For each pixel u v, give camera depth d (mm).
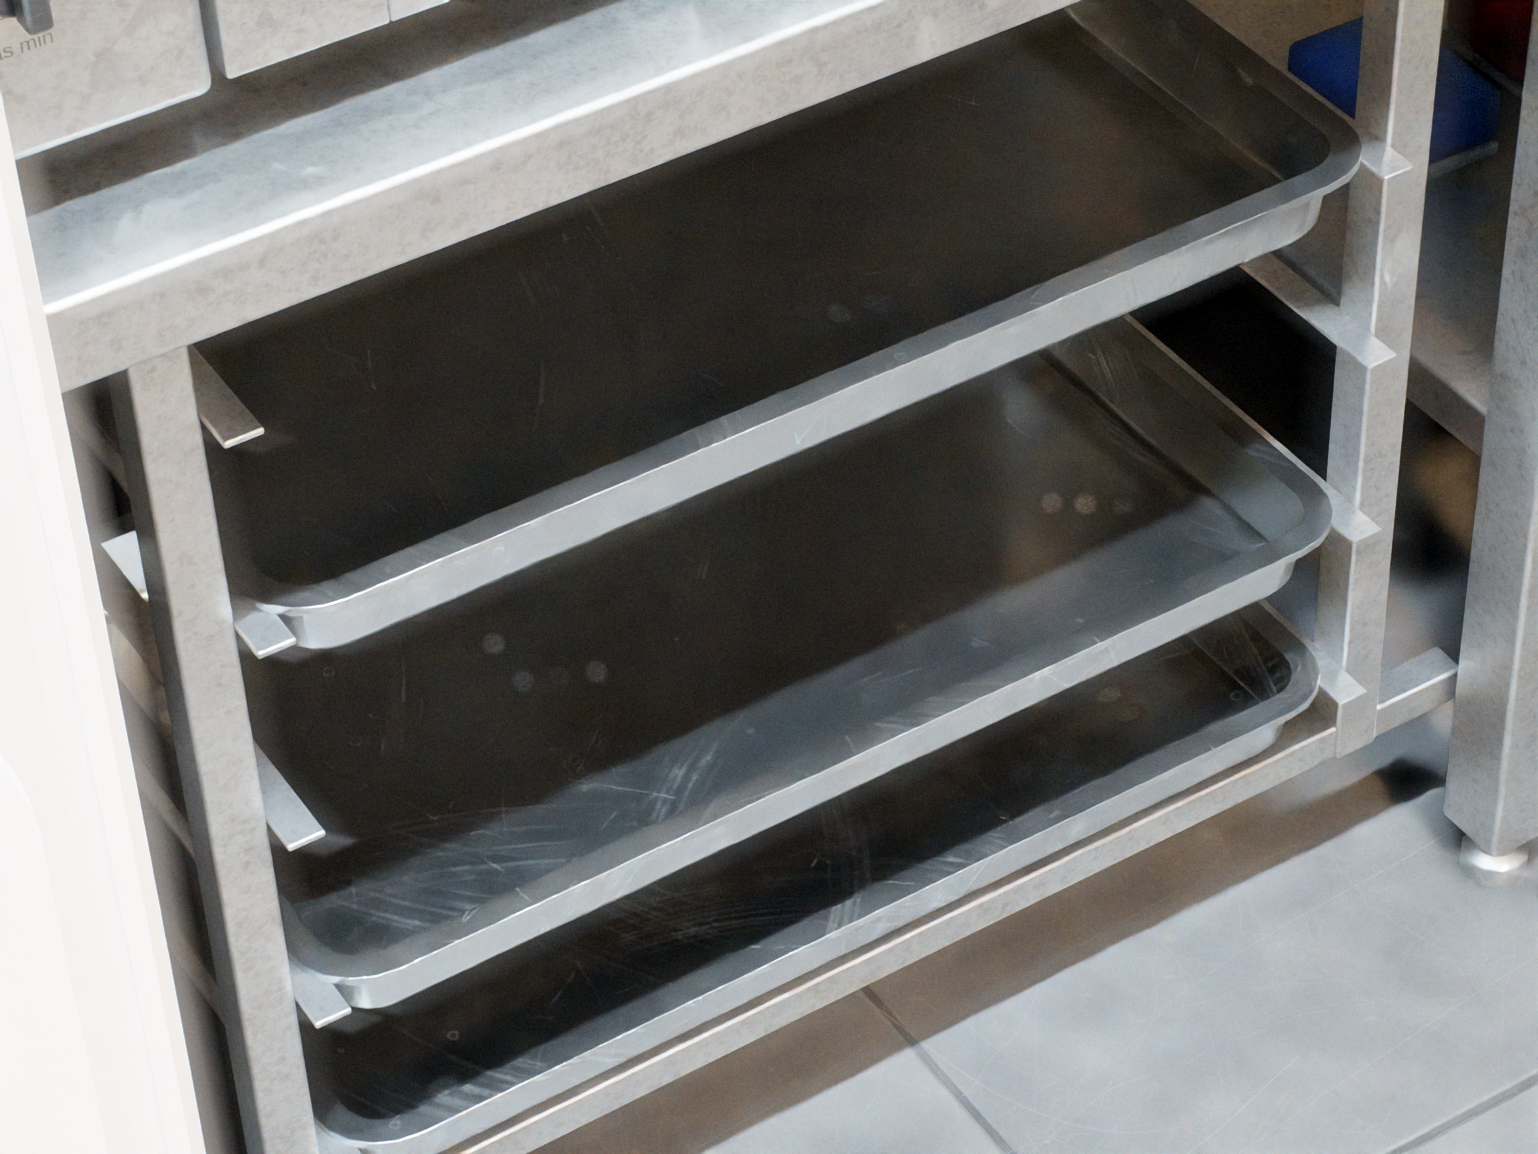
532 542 1534
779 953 1745
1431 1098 1887
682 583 1840
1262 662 1899
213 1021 1948
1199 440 1871
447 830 1722
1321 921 1976
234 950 1569
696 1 1380
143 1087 337
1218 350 2325
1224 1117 1882
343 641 1509
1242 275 2379
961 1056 1915
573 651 1807
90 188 1306
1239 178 1727
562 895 1639
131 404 1389
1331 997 1937
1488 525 1851
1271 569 1781
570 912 1670
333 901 1692
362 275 1320
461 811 1731
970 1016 1934
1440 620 2141
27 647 302
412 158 1314
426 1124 1677
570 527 1541
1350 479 1809
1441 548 2186
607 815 1726
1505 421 1807
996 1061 1912
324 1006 1599
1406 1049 1911
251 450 1606
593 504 1540
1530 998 1934
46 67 1250
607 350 1649
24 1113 282
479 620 1825
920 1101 1894
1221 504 1868
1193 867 2006
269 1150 1647
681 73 1349
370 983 1608
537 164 1335
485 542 1500
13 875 270
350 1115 1682
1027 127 1761
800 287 1678
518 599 1835
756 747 1755
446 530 1565
